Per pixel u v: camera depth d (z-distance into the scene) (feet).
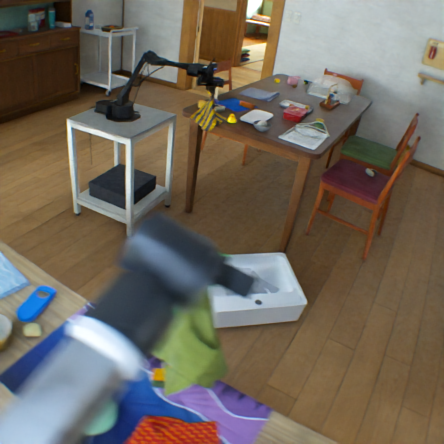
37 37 11.865
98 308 0.840
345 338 6.500
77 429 0.710
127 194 7.466
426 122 12.331
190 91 16.819
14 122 12.378
